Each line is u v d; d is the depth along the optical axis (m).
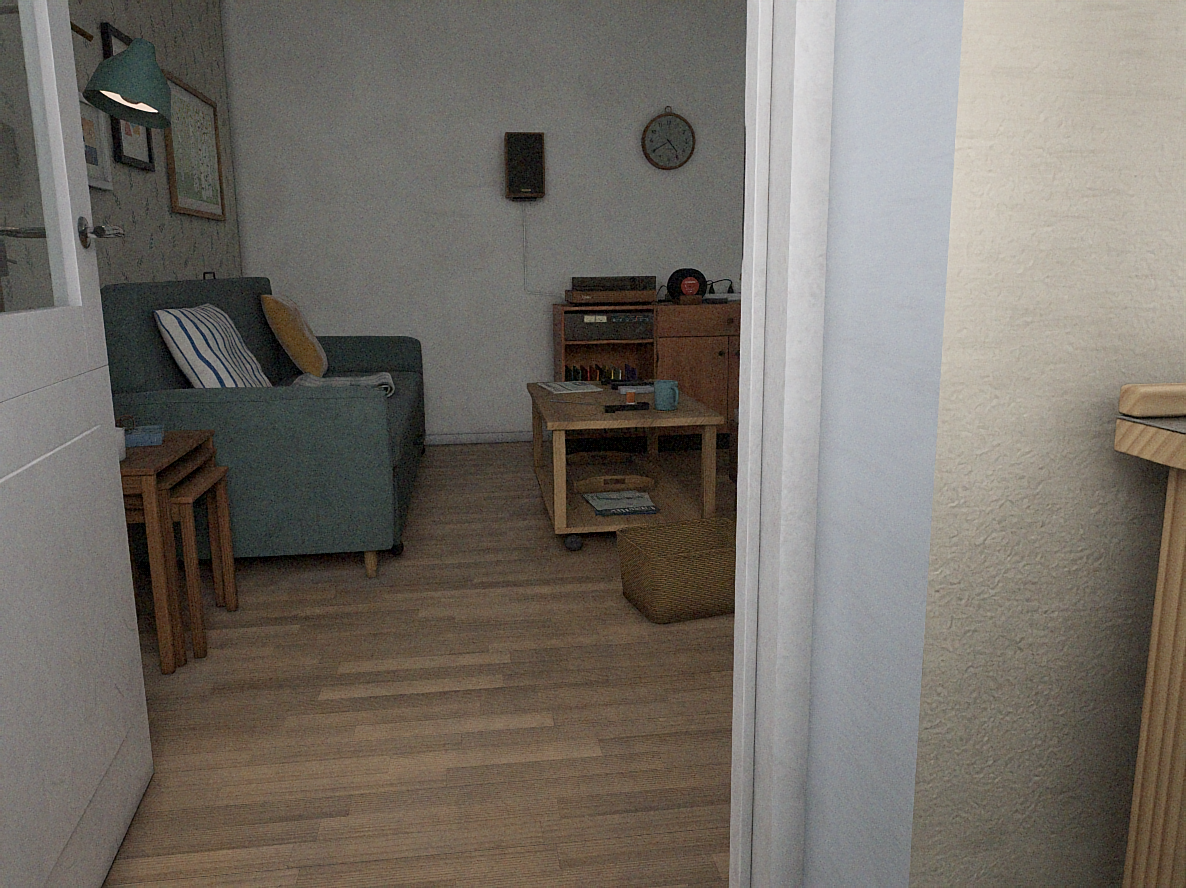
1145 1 0.505
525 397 4.838
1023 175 0.514
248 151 4.429
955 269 0.519
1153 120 0.518
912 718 0.580
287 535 2.652
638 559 2.409
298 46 4.372
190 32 3.801
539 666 2.138
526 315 4.758
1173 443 0.485
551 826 1.528
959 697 0.572
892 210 0.582
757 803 0.817
